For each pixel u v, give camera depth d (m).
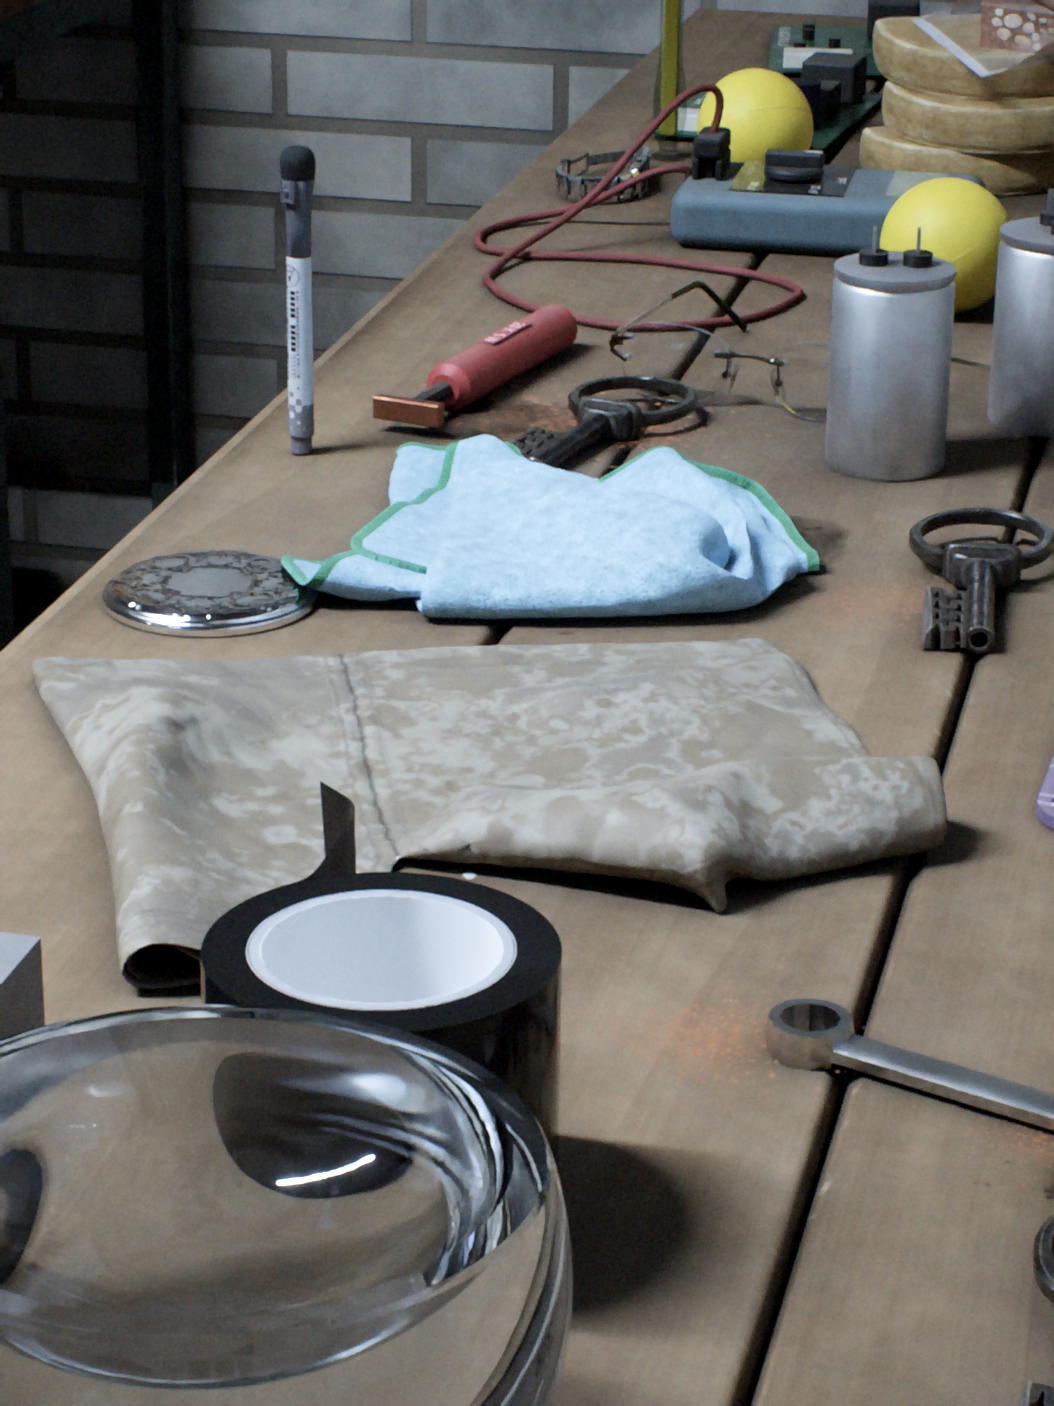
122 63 3.072
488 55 2.987
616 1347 0.749
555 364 1.501
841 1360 0.745
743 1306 0.765
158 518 1.291
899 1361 0.745
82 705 1.075
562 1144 0.835
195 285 3.137
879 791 0.993
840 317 1.332
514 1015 0.749
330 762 1.059
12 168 3.137
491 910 0.795
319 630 1.177
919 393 1.331
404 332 1.549
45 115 3.109
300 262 1.336
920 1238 0.794
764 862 0.970
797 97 1.811
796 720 1.095
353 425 1.410
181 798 0.999
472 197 3.040
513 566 1.190
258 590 1.194
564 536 1.205
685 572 1.178
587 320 1.560
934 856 1.002
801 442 1.394
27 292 3.181
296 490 1.326
